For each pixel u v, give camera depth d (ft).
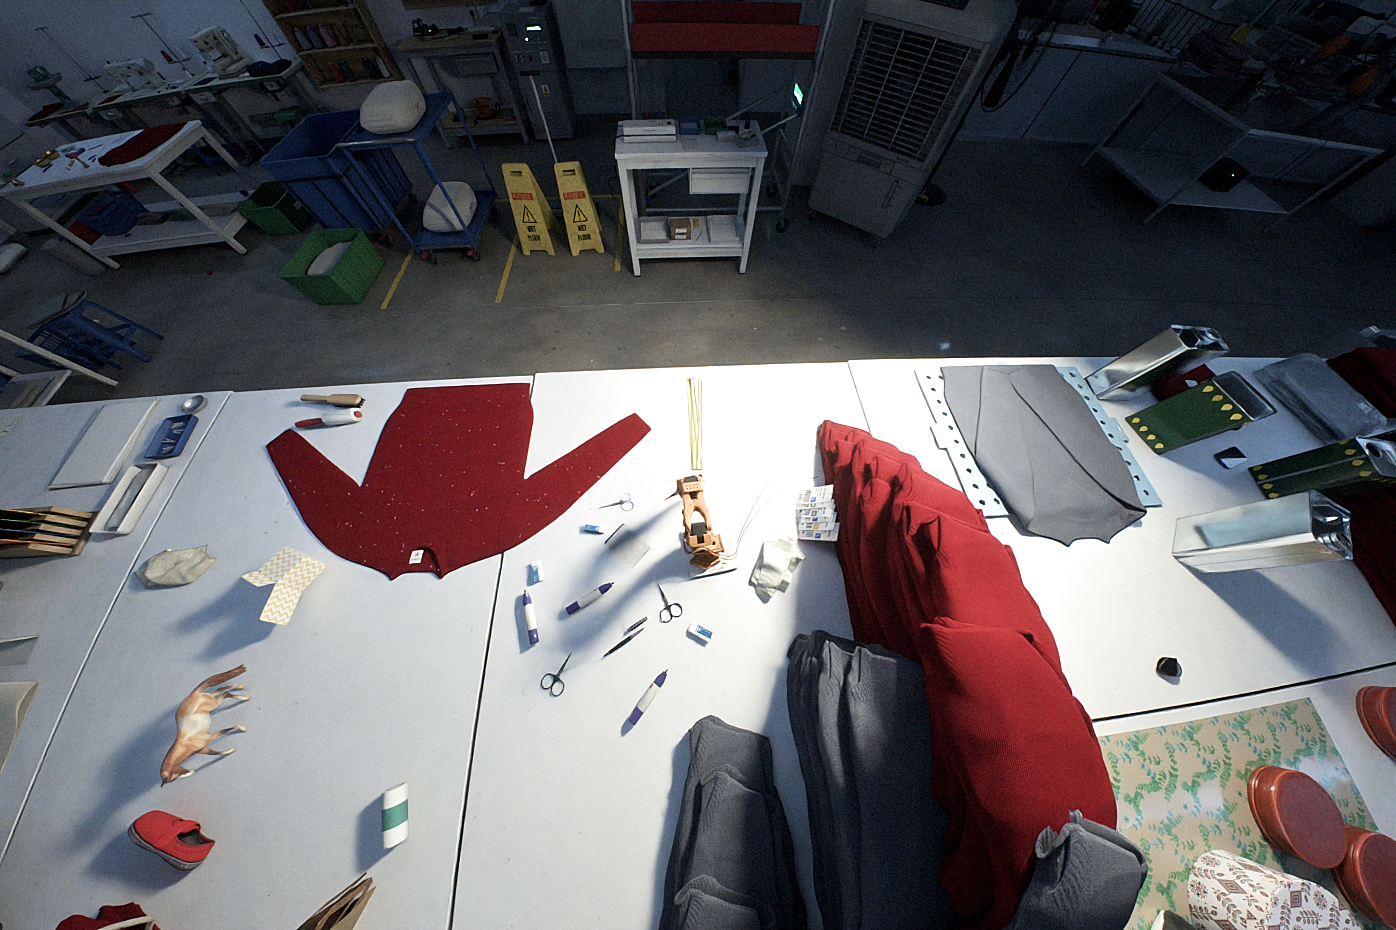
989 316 8.584
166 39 9.345
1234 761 2.360
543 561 2.983
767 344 8.015
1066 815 1.244
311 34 9.654
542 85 10.811
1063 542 3.092
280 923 1.940
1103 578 2.969
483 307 8.452
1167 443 3.416
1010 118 12.291
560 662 2.653
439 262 9.218
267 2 8.877
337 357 7.731
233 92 10.840
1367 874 1.912
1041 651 1.548
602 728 2.473
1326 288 9.771
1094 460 3.376
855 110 7.765
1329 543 2.216
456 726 2.455
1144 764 2.371
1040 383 3.802
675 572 2.961
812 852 2.186
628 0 6.781
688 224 8.191
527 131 12.685
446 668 2.616
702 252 8.453
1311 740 2.398
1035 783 1.274
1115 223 10.743
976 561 1.916
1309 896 1.715
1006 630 1.557
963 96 6.367
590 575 2.940
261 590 2.823
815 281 9.014
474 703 2.521
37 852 1.969
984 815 1.284
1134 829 2.206
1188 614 2.834
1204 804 2.253
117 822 2.092
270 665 2.581
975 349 8.075
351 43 10.132
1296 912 1.688
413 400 3.659
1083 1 21.871
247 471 3.305
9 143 9.114
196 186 11.331
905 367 3.986
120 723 2.353
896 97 7.058
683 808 2.170
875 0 6.087
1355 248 11.004
